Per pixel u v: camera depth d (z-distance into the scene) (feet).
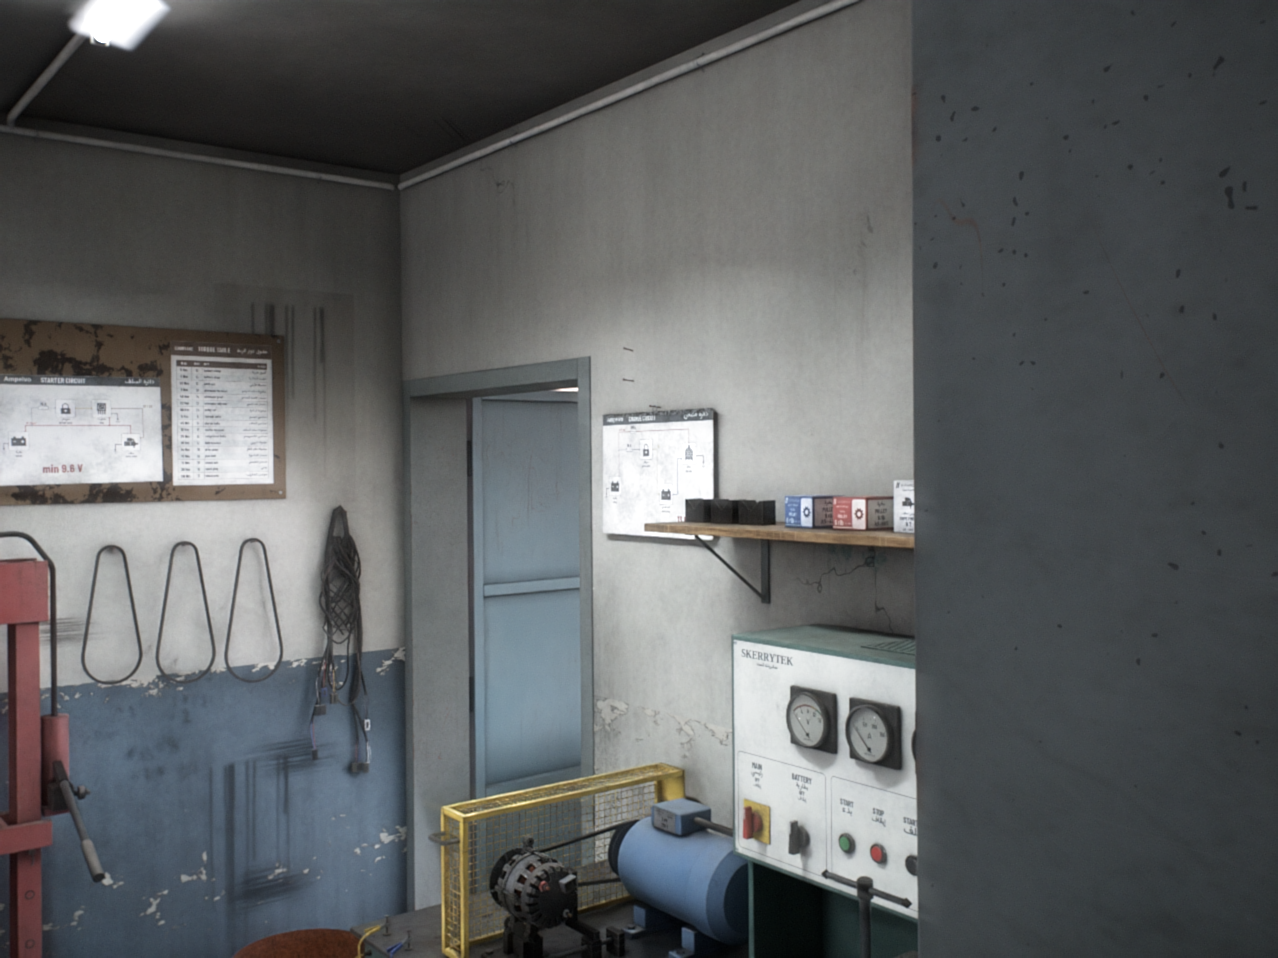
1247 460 0.747
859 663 6.639
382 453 12.780
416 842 12.812
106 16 8.062
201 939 11.635
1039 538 0.864
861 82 7.738
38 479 10.732
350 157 12.164
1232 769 0.757
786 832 7.109
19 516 10.662
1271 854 0.740
